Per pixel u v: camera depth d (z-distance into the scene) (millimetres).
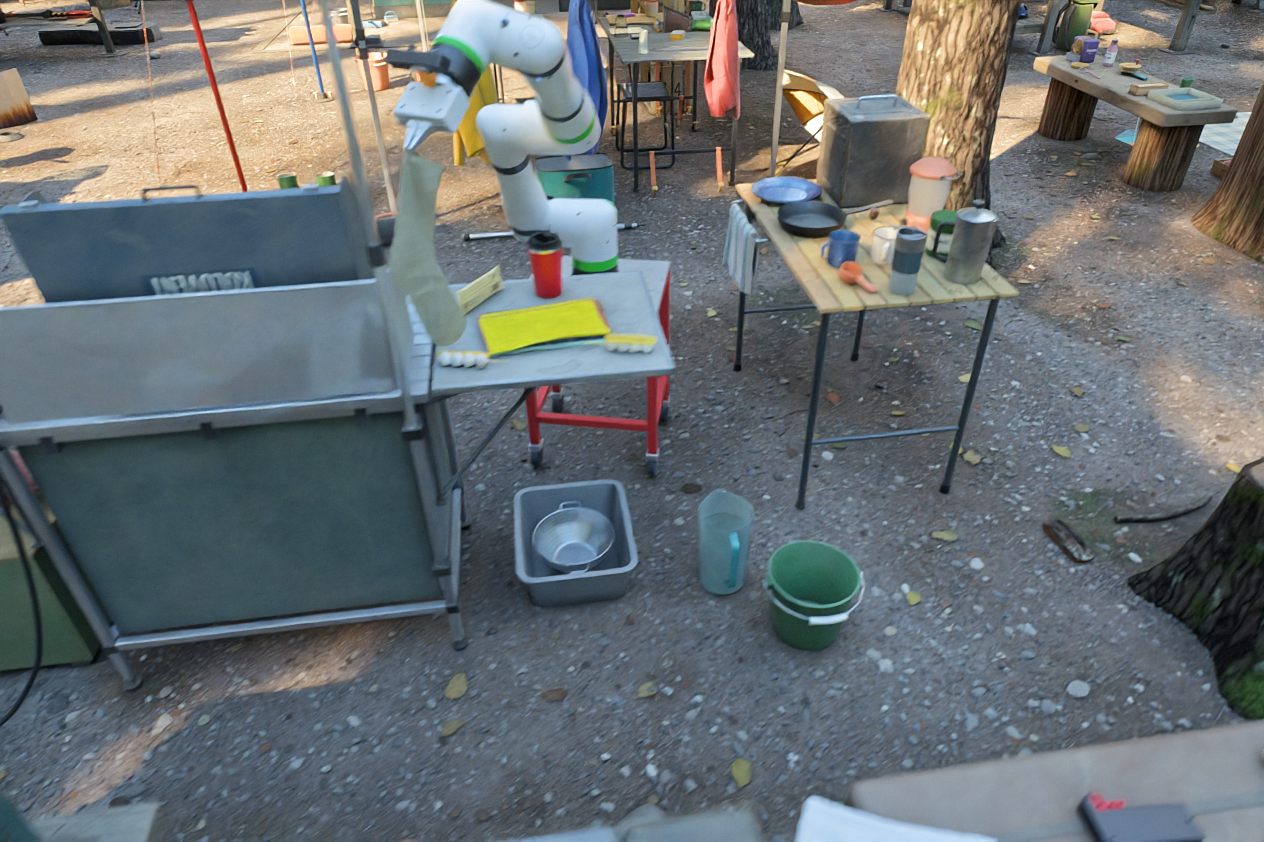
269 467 1782
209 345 1565
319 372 1630
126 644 1974
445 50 1530
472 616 2242
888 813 956
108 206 1424
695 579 2337
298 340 1585
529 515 2469
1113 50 5124
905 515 2542
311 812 1802
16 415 1589
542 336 1825
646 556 2413
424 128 1522
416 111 1526
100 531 1814
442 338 1755
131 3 10098
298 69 7264
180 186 1430
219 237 1484
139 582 1912
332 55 1289
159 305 1506
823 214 2590
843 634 2174
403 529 1935
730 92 4080
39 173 5163
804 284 2228
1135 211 4457
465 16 1552
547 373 1738
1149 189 4689
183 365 1580
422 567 2012
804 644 2110
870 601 2267
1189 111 4388
